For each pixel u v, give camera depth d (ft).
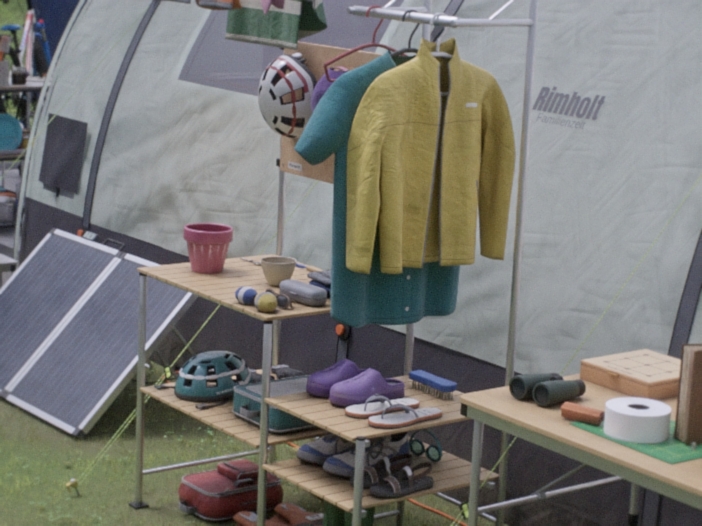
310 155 13.233
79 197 22.984
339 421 13.748
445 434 17.003
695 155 14.922
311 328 18.739
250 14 15.069
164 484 16.983
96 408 18.305
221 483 16.168
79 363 19.076
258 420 14.916
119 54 22.921
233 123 20.552
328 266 18.526
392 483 13.749
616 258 15.343
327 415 13.897
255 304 14.344
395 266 13.233
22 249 24.390
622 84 16.054
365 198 13.073
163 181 21.440
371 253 13.143
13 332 20.290
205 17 21.828
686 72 15.494
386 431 13.542
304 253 18.934
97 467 17.399
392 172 13.070
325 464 14.163
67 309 19.976
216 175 20.599
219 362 15.718
